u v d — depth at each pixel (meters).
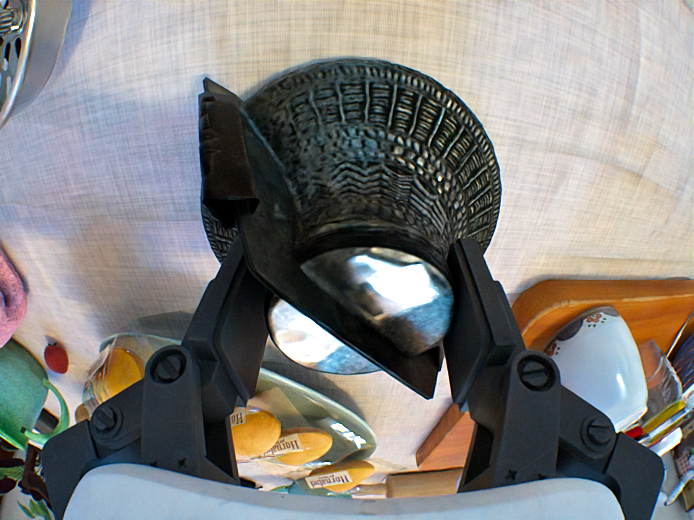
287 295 0.064
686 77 0.073
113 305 0.162
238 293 0.078
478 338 0.066
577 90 0.092
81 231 0.128
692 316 0.163
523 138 0.108
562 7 0.072
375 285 0.077
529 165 0.115
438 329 0.088
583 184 0.119
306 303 0.068
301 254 0.074
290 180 0.092
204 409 0.067
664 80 0.079
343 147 0.089
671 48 0.067
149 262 0.142
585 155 0.110
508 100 0.098
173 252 0.139
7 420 0.148
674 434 0.201
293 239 0.078
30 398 0.185
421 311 0.084
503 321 0.065
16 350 0.189
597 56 0.081
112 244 0.134
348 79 0.087
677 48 0.065
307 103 0.090
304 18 0.082
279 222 0.077
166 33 0.080
